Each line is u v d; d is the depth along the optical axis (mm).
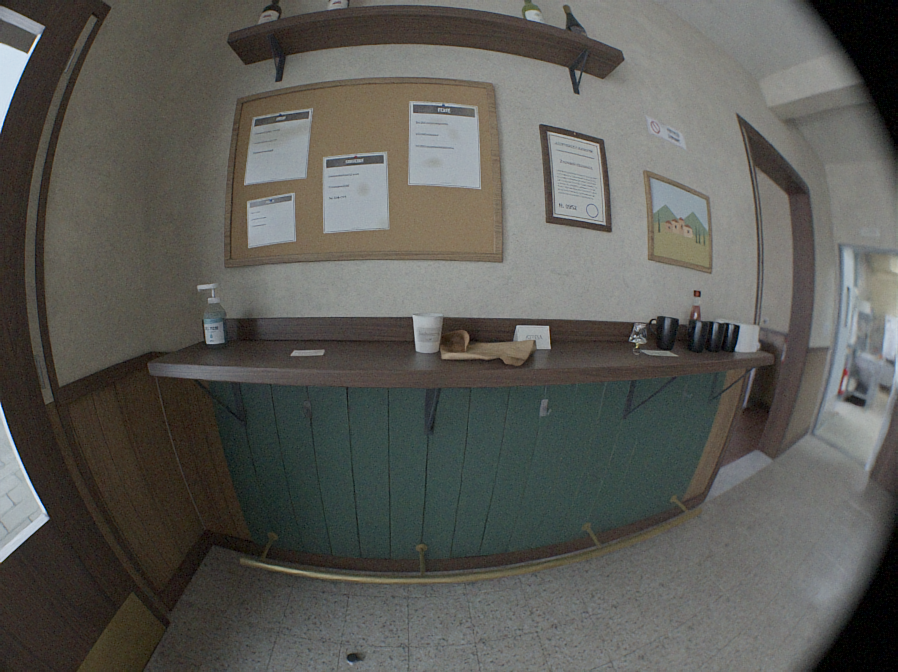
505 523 1013
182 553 891
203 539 1053
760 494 858
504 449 939
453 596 958
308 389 903
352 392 904
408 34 637
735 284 819
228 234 817
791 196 784
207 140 765
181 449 1008
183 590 791
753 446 1352
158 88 661
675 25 511
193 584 848
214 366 612
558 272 847
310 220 817
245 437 947
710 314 854
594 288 853
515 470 957
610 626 625
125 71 465
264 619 779
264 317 890
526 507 995
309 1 632
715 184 730
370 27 599
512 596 916
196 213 820
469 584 1014
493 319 859
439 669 617
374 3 642
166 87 698
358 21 567
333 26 580
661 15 509
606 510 1013
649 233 792
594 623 669
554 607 810
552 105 727
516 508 996
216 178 796
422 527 1018
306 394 907
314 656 653
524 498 985
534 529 1024
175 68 678
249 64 700
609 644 545
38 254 385
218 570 972
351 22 569
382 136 762
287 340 885
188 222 826
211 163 784
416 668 627
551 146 755
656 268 829
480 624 801
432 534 1023
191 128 751
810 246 709
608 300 860
